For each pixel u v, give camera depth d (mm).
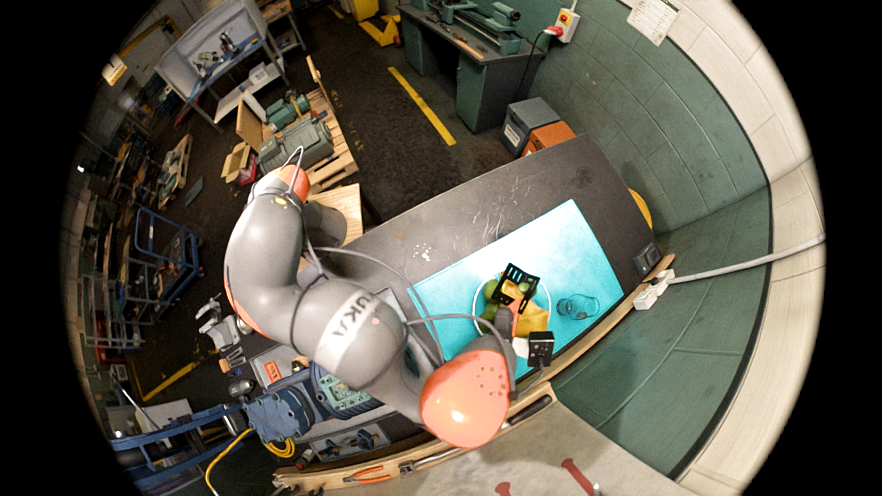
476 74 1306
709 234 587
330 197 1011
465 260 795
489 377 281
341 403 394
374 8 2326
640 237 819
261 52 2245
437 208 838
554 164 884
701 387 192
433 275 785
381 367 270
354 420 674
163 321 1493
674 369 297
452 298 769
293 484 418
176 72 849
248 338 729
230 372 690
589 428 329
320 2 3084
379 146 1881
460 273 786
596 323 747
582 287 775
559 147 905
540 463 313
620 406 339
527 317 605
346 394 407
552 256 798
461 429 222
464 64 1338
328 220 853
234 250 253
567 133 1443
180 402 1135
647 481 122
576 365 634
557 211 836
